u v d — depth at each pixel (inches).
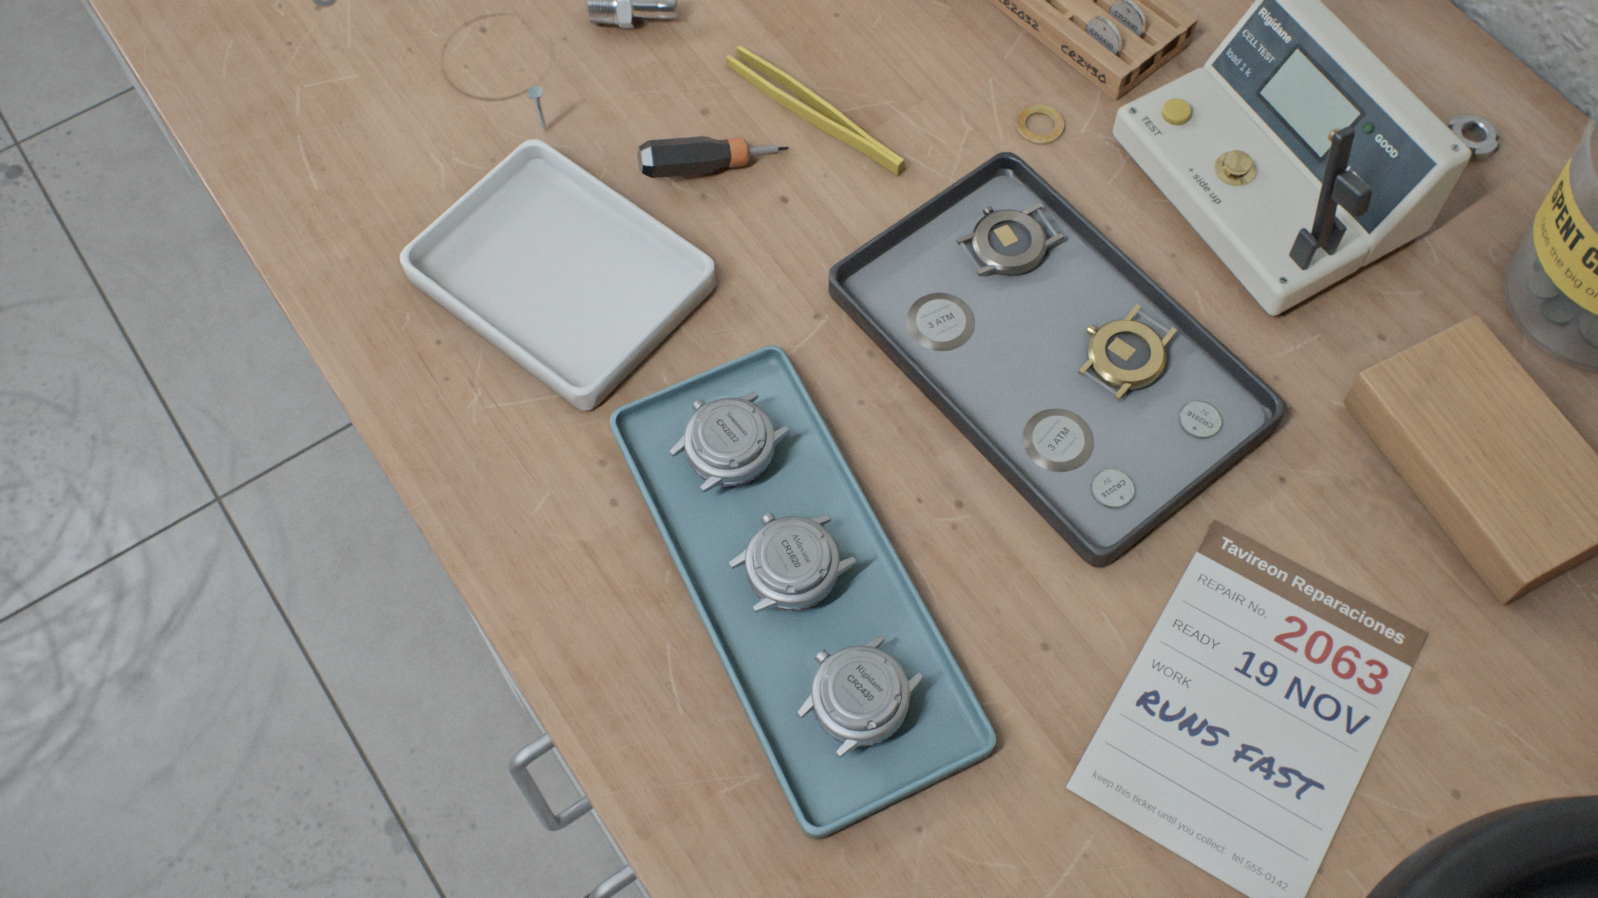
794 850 25.49
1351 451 28.89
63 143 76.13
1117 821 25.67
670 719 26.56
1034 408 29.18
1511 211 31.44
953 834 25.60
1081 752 26.23
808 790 25.80
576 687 26.85
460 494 28.63
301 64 33.56
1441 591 27.55
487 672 63.06
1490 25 34.08
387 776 61.06
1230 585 27.60
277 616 64.28
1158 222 31.39
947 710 26.43
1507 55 33.39
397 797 60.67
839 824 25.23
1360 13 33.99
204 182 32.08
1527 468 27.44
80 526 66.31
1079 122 32.62
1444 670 26.86
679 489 28.46
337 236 31.40
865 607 27.34
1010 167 31.67
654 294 30.48
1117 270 30.58
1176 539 28.07
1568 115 32.60
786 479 28.54
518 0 34.38
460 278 30.70
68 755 61.57
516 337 30.04
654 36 33.85
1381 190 29.53
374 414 29.44
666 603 27.57
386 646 63.63
